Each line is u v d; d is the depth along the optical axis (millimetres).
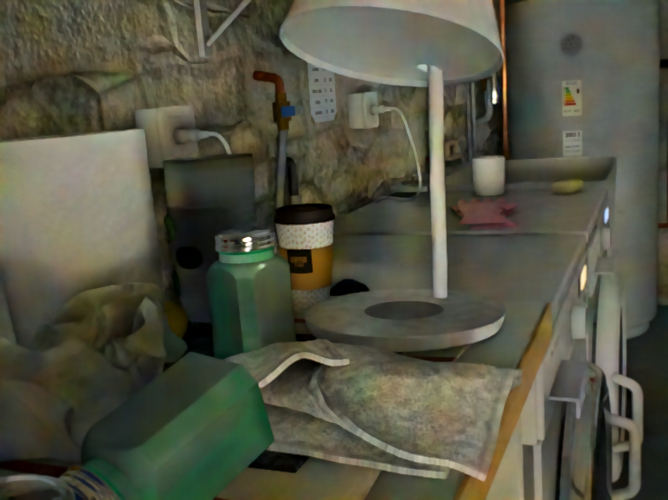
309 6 628
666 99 3636
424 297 788
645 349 3241
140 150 775
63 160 703
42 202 702
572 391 913
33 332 722
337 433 502
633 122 3172
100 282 734
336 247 1434
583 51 3101
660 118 3663
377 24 649
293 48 734
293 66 1636
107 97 1085
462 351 668
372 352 596
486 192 1935
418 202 1923
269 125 1537
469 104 2980
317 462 487
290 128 1624
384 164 2181
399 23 640
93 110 1059
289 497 446
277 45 1566
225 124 1381
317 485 457
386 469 469
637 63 3135
